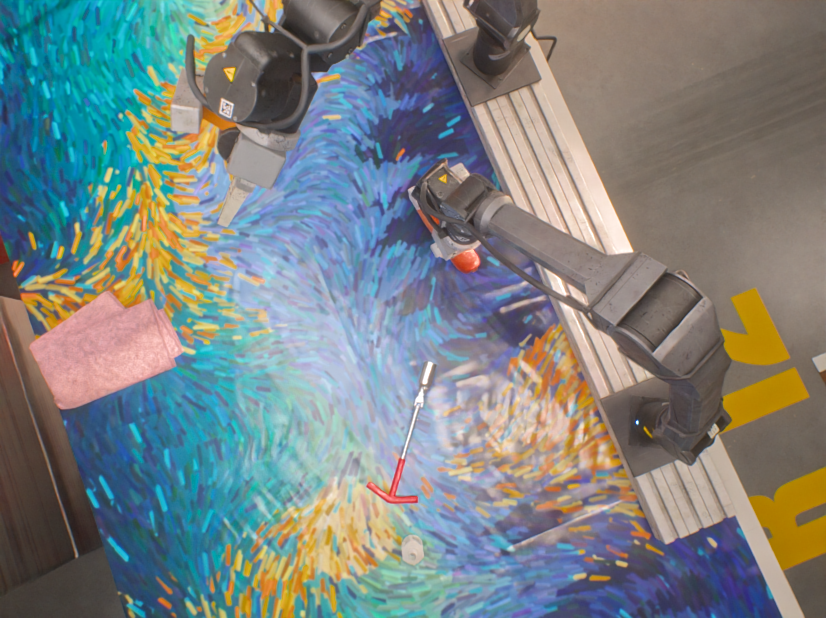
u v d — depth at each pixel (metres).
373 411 1.013
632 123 1.967
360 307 1.036
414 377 1.021
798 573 1.793
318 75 1.088
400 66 1.091
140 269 1.042
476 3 0.906
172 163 1.066
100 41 1.094
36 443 1.323
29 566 1.161
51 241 1.048
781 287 1.901
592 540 0.989
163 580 0.978
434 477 1.000
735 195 1.938
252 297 1.037
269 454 1.004
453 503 0.995
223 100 0.548
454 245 0.901
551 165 1.028
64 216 1.053
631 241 1.917
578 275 0.660
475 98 1.035
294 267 1.044
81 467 1.000
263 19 0.540
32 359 1.430
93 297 1.036
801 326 1.885
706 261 1.910
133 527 0.988
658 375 0.635
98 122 1.075
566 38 2.003
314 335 1.029
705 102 1.977
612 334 0.643
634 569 0.983
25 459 1.268
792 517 1.811
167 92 1.083
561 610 0.975
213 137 1.073
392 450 1.005
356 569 0.981
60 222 1.052
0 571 1.088
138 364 0.996
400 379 1.020
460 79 1.040
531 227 0.716
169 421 1.010
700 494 0.960
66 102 1.080
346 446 1.006
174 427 1.009
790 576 1.792
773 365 1.870
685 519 0.955
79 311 1.018
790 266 1.909
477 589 0.978
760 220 1.928
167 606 0.973
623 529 0.991
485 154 1.071
